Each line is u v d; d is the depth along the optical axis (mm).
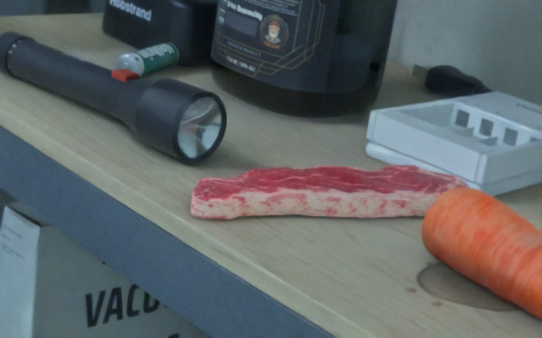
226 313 480
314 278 461
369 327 427
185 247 496
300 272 464
